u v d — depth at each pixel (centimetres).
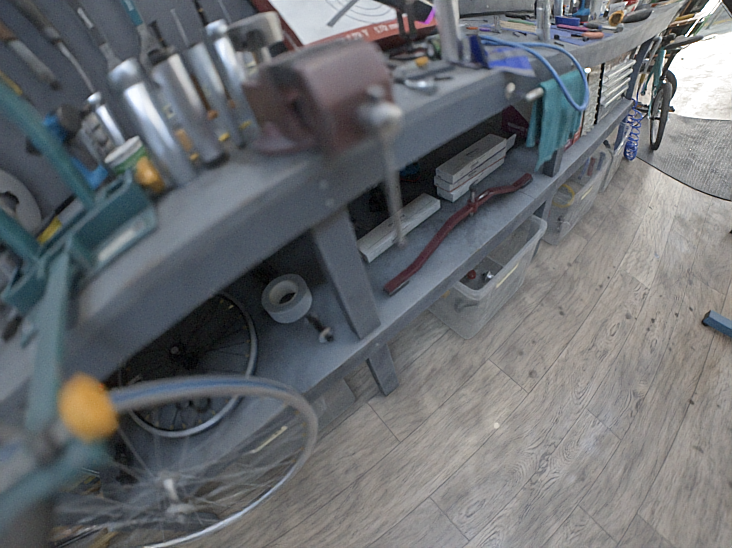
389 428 99.1
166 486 45.2
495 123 123.2
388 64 53.5
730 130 155.1
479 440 89.7
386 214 98.4
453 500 80.5
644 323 94.7
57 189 54.7
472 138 118.1
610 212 133.1
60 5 37.2
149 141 34.0
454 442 91.4
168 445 64.6
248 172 37.2
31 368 25.0
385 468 91.3
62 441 12.9
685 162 143.3
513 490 77.4
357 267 55.7
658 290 100.2
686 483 59.1
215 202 34.4
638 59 107.6
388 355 86.3
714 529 53.3
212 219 32.0
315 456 98.3
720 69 230.0
